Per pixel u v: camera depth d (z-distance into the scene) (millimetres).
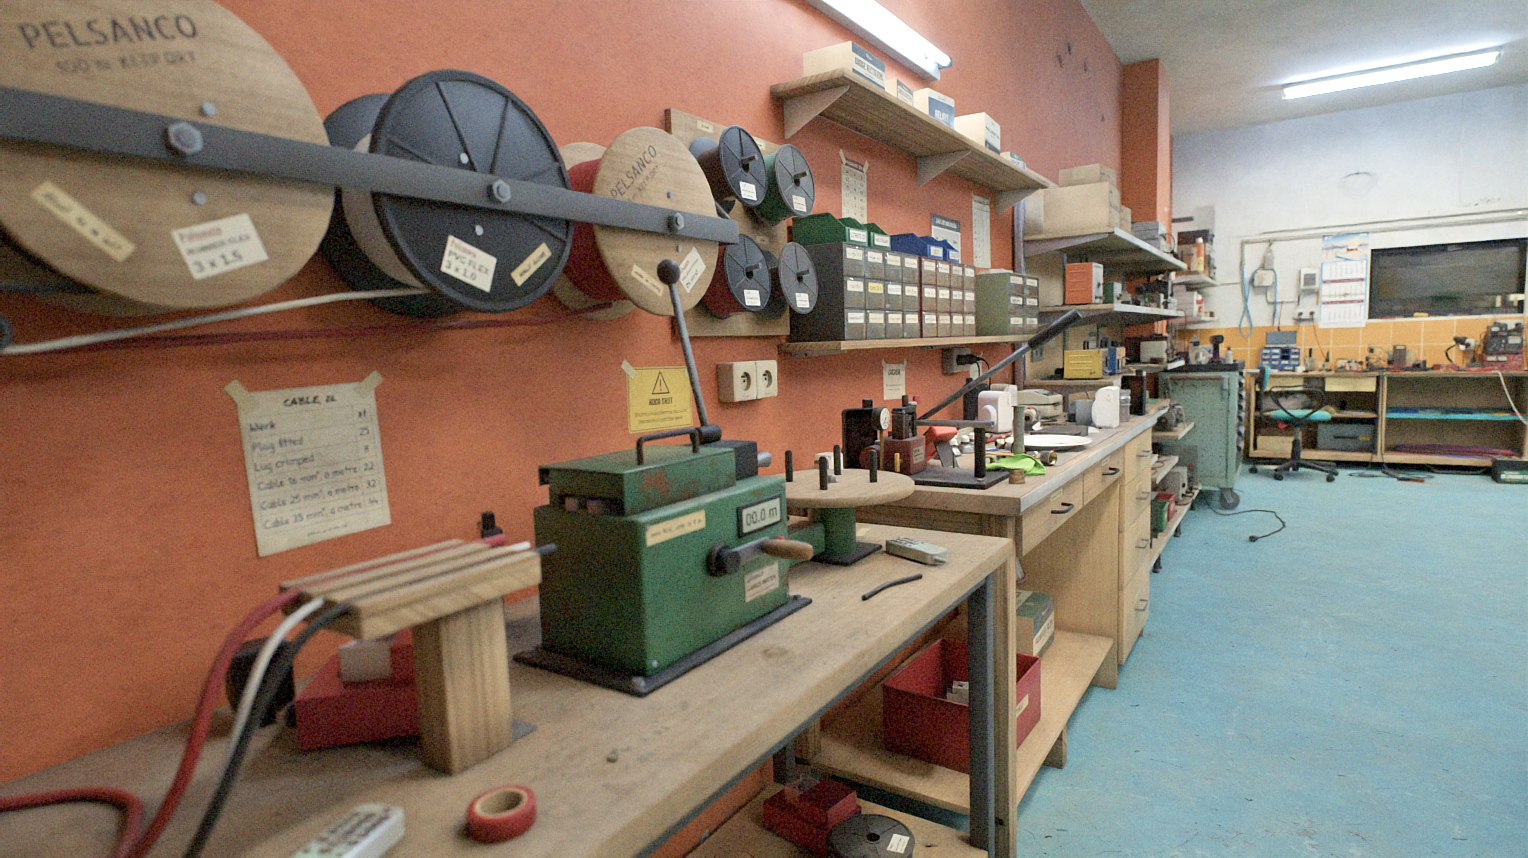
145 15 709
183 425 901
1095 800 2047
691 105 1627
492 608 786
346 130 1003
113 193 694
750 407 1833
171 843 665
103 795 729
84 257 679
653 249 1272
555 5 1327
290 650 611
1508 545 4214
